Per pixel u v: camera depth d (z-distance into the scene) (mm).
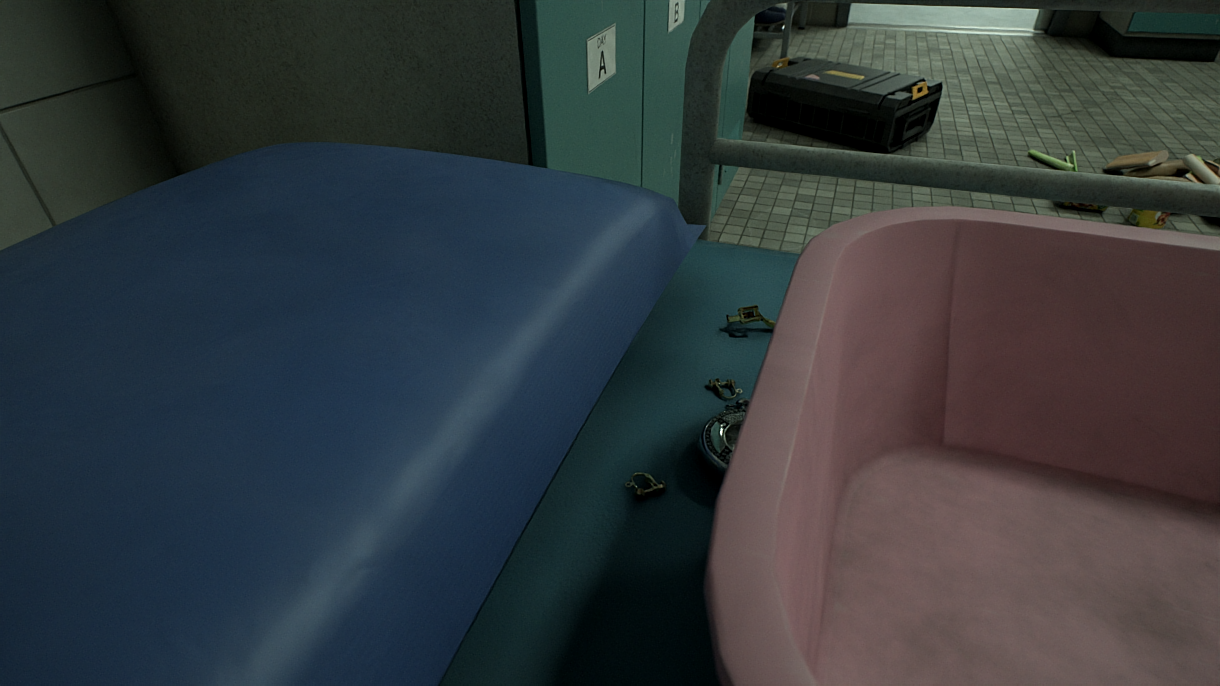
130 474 192
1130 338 270
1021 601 250
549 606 255
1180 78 2825
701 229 439
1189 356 265
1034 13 4054
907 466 306
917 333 293
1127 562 263
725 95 1379
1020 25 3778
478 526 220
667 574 266
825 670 229
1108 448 289
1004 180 451
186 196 349
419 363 239
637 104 819
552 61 569
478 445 223
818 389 209
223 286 276
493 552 225
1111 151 2152
